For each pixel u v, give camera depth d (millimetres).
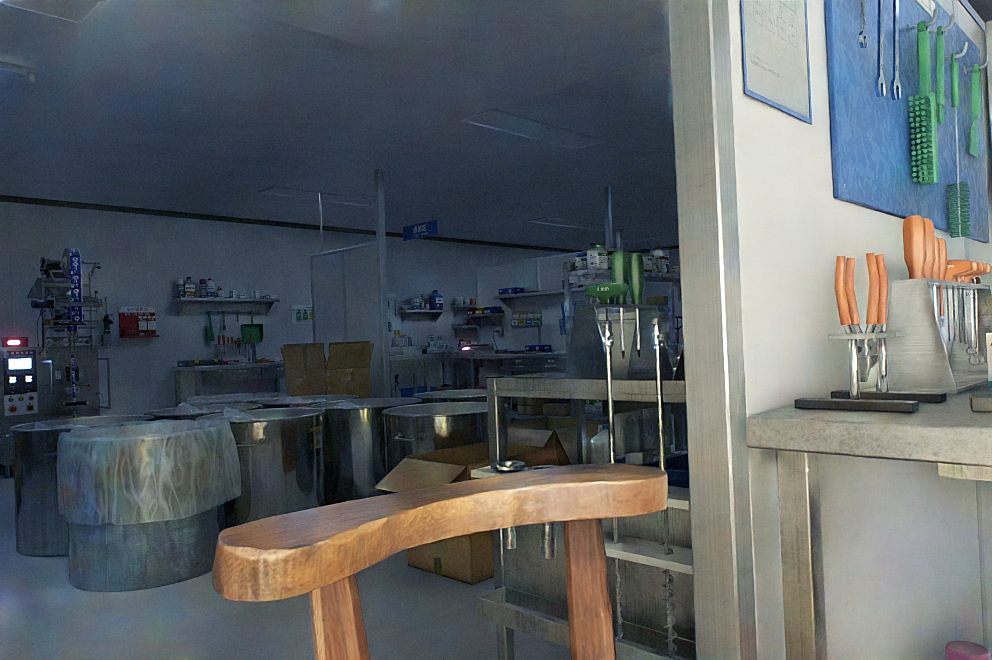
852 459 1185
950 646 1242
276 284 8323
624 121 4938
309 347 5392
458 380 10133
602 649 816
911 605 1379
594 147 5592
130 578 2920
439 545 2954
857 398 913
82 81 3829
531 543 1318
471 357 7505
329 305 6532
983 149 1926
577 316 1288
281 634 2420
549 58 3767
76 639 2446
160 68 3695
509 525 801
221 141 5034
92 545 2929
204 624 2535
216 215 7798
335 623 659
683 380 1200
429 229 8283
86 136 4796
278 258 8353
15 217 6521
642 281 1385
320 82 3981
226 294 7894
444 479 2814
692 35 912
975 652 1216
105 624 2572
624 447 1735
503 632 1377
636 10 3247
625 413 1747
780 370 1001
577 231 10068
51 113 4314
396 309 9500
